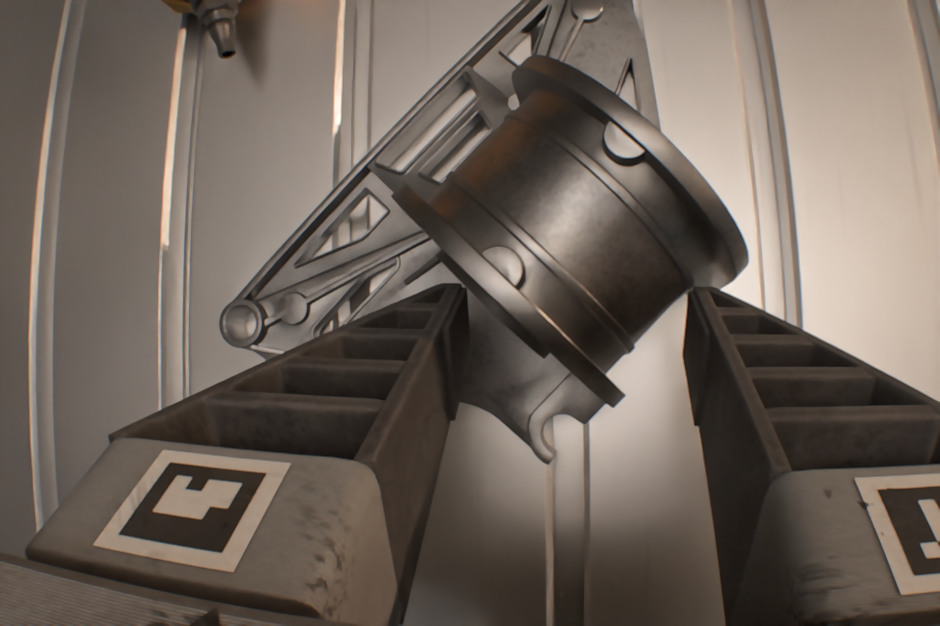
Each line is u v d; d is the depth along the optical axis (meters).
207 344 0.194
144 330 0.198
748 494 0.085
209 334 0.194
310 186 0.192
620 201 0.113
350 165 0.204
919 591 0.056
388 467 0.088
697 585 0.166
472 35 0.188
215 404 0.098
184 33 0.207
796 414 0.087
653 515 0.170
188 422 0.096
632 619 0.168
